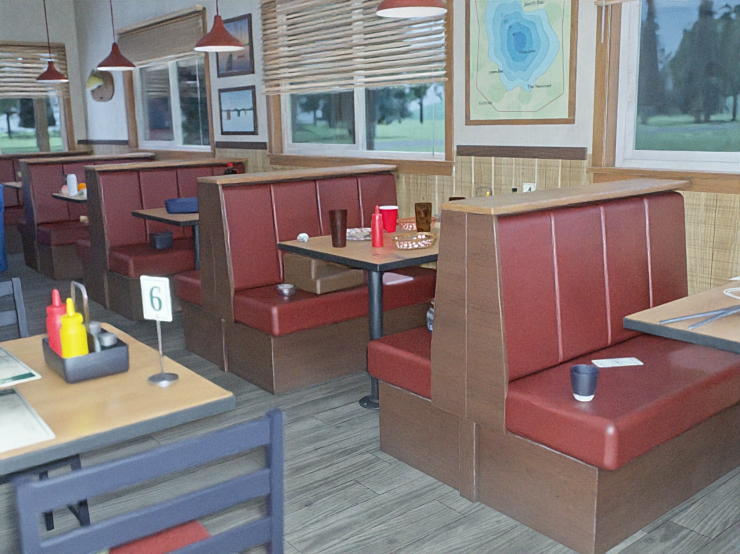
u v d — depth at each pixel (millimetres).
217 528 2401
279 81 5135
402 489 2625
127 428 1375
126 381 1603
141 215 4645
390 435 2864
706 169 2978
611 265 2661
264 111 5429
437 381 2559
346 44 4490
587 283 2576
